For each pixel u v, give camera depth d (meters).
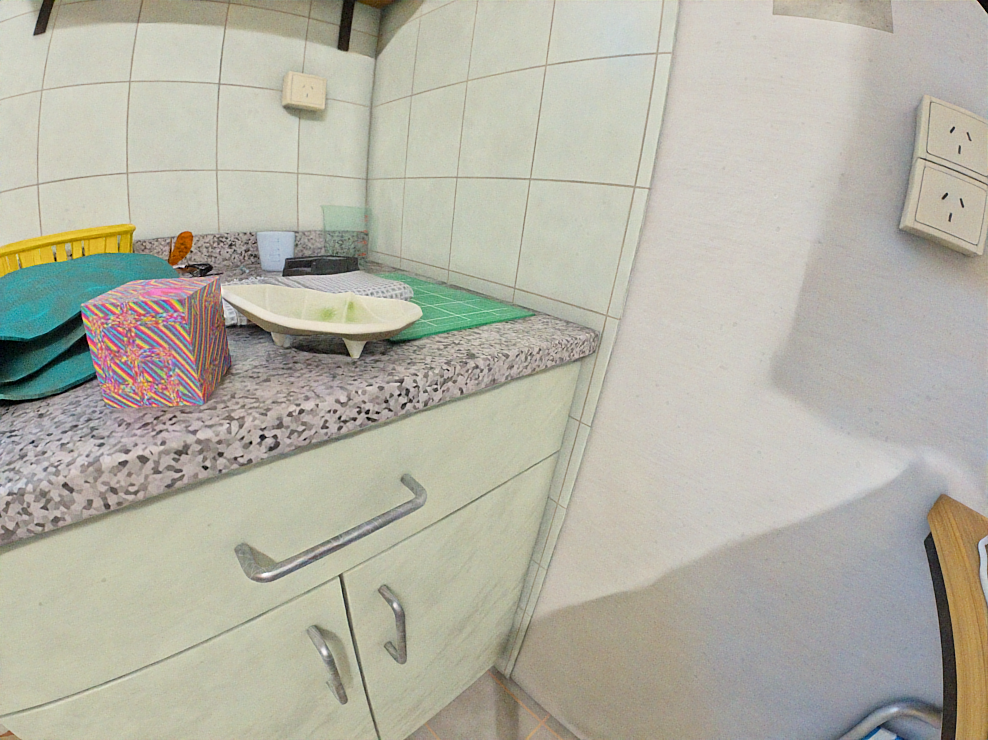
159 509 0.178
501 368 0.333
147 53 0.360
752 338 0.339
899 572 0.260
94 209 0.413
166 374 0.180
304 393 0.223
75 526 0.142
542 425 0.467
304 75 0.530
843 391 0.287
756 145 0.287
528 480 0.502
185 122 0.459
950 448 0.218
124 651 0.177
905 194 0.208
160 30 0.353
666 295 0.392
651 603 0.494
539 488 0.539
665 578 0.470
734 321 0.348
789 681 0.356
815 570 0.327
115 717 0.174
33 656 0.122
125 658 0.178
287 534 0.253
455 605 0.500
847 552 0.301
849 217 0.249
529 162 0.460
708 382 0.381
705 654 0.443
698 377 0.388
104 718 0.166
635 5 0.305
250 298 0.271
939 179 0.166
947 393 0.216
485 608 0.587
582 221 0.432
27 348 0.167
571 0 0.349
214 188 0.540
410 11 0.529
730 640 0.413
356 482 0.283
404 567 0.374
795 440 0.328
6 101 0.221
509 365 0.340
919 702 0.221
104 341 0.159
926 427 0.234
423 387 0.274
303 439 0.218
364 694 0.424
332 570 0.300
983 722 0.051
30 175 0.312
